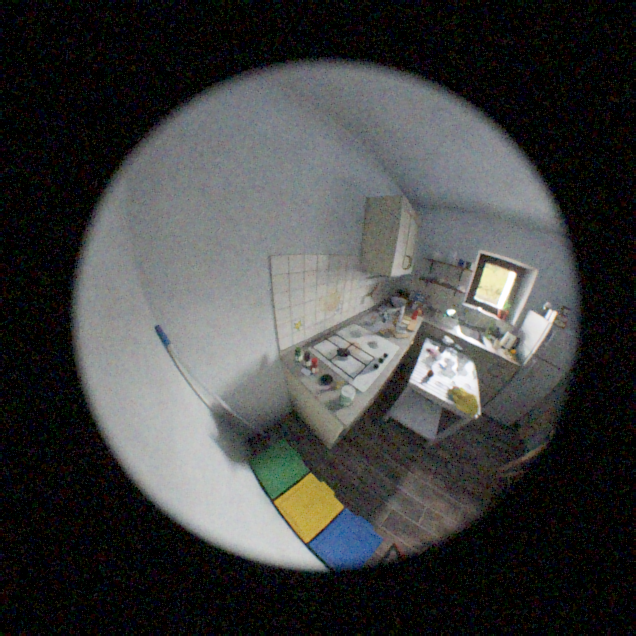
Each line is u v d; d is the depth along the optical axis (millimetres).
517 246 763
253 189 419
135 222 179
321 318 1054
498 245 947
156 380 244
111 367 99
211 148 231
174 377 365
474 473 511
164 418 202
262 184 432
